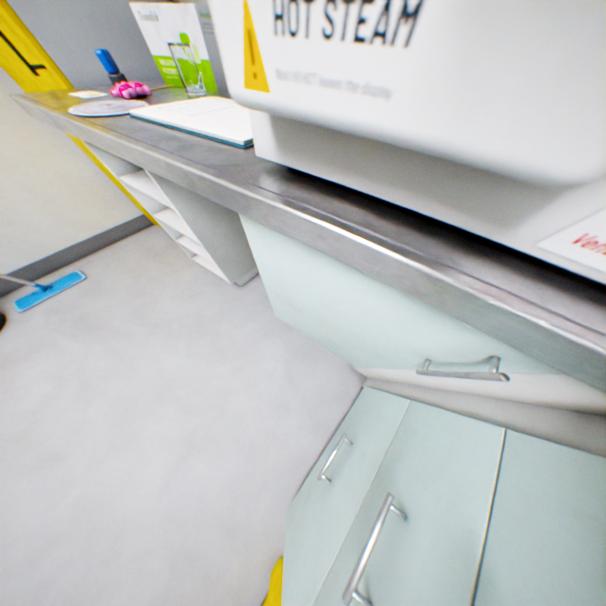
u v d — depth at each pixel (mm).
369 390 702
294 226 188
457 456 274
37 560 524
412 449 350
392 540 260
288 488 650
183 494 626
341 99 97
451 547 205
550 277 140
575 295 131
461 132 82
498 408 293
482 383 292
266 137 183
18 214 885
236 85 121
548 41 55
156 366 860
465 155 88
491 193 121
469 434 283
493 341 200
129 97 373
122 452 680
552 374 190
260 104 124
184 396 798
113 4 423
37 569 514
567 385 189
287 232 205
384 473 362
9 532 550
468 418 303
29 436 687
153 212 773
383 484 345
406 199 157
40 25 378
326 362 912
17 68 526
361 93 90
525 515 178
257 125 178
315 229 174
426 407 400
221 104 350
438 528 228
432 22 63
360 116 98
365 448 469
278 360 907
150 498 615
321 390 840
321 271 299
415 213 179
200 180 219
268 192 187
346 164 161
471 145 83
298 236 199
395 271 158
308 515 455
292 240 273
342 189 198
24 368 821
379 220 169
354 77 87
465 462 259
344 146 150
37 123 763
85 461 658
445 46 66
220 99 374
